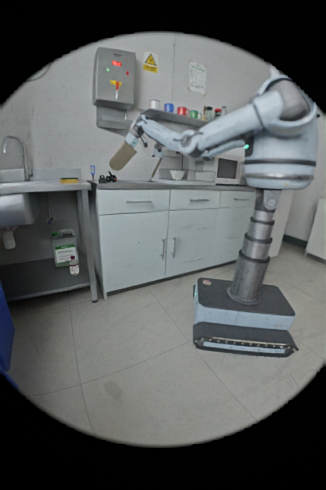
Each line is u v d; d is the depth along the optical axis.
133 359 0.880
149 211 1.215
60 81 1.131
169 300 1.338
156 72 1.410
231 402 0.681
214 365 0.860
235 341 0.866
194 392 0.731
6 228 1.081
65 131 1.277
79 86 1.205
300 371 0.782
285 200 1.816
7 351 0.759
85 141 1.367
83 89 1.226
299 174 0.660
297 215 2.524
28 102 1.086
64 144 1.305
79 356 0.867
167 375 0.807
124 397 0.698
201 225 1.479
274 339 0.853
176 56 1.428
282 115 0.513
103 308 1.222
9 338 0.835
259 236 0.865
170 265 1.463
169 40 1.337
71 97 1.210
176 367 0.848
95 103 1.255
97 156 1.447
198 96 1.663
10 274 1.214
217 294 1.039
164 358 0.894
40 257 1.488
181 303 1.312
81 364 0.826
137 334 1.034
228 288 1.088
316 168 2.182
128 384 0.755
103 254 1.161
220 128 0.638
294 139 0.615
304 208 2.419
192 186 1.297
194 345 0.932
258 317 0.910
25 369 0.747
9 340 0.828
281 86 0.470
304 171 0.656
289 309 0.915
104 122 1.241
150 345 0.967
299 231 2.525
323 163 2.085
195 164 1.685
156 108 1.362
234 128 0.615
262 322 0.917
